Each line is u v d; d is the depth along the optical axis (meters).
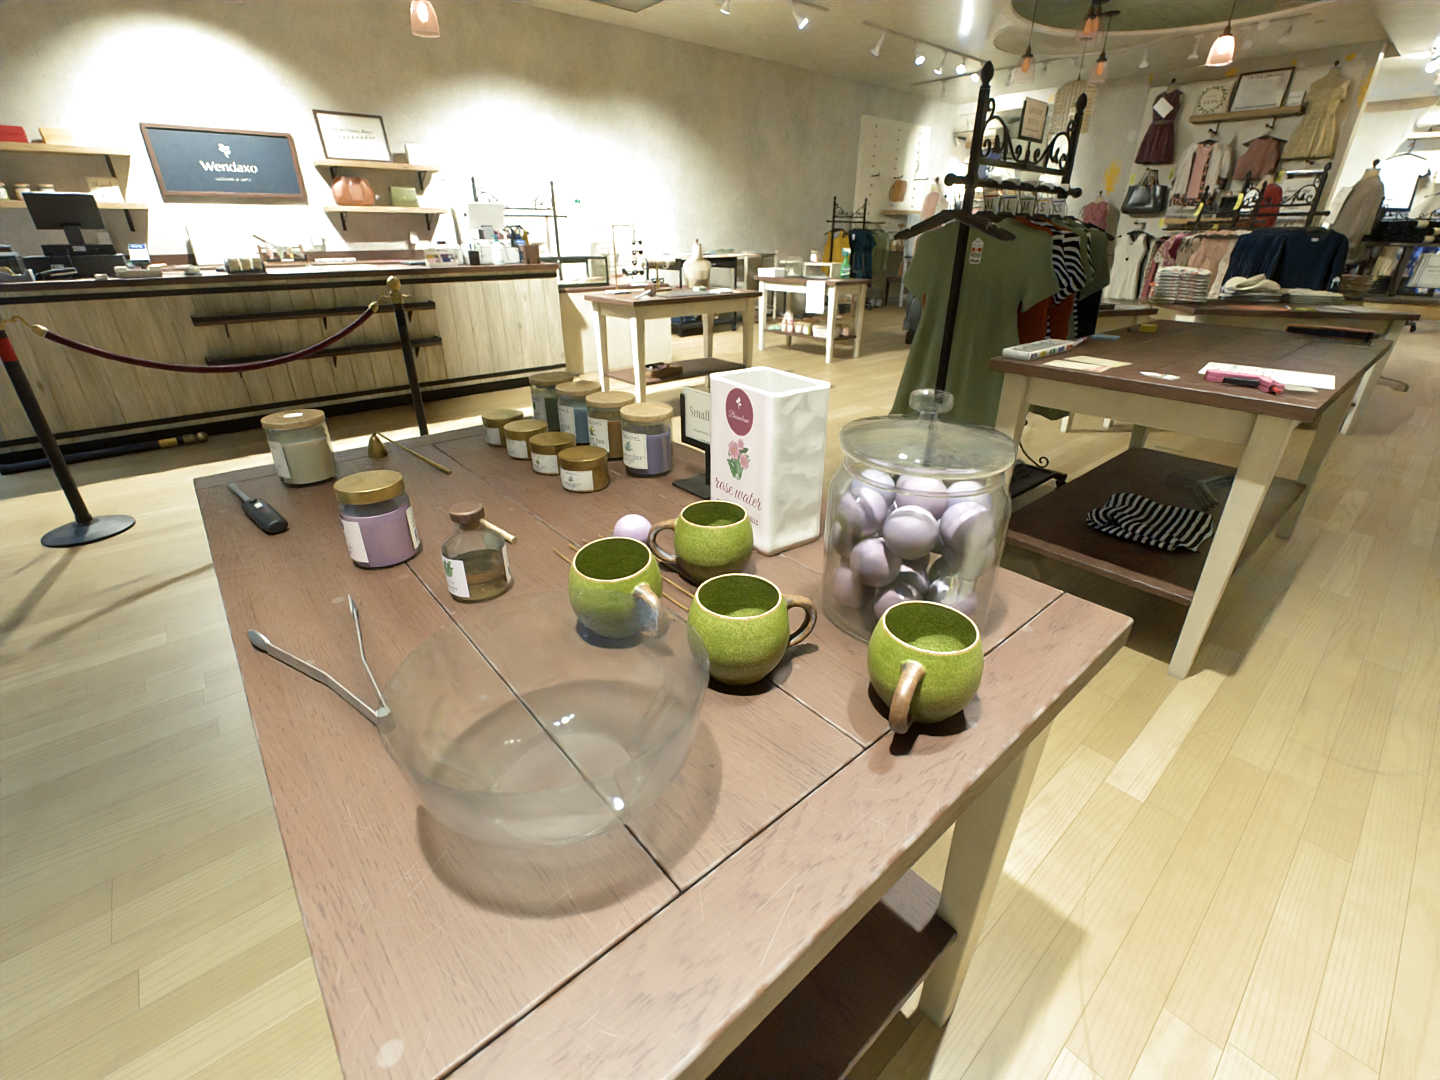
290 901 1.163
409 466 1.105
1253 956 1.075
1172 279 3.938
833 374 5.537
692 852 0.417
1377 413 4.406
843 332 6.141
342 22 5.278
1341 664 1.813
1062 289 2.333
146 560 2.376
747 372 0.839
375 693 0.560
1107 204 8.961
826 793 0.462
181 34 4.697
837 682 0.576
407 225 6.085
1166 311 4.142
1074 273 2.288
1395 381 5.057
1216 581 1.614
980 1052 0.950
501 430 1.194
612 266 5.847
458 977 0.346
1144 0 5.410
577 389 1.170
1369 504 2.901
